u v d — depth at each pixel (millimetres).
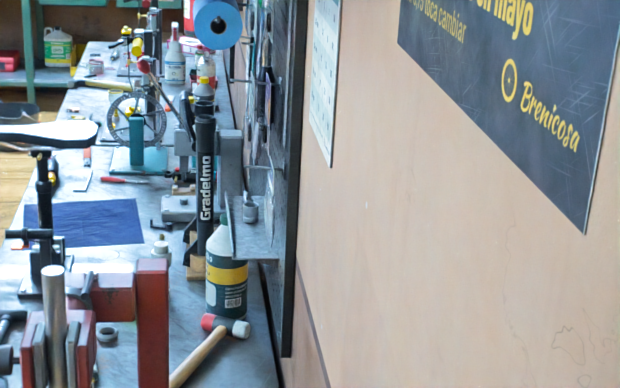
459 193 646
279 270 1658
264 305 2034
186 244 2278
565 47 463
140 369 1466
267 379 1760
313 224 1368
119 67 3879
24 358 1198
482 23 591
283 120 1590
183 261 2151
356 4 1028
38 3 6482
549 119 483
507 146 546
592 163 433
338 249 1148
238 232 1753
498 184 566
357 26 1022
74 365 1216
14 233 1965
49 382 1247
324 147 1235
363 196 989
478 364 605
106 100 3443
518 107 528
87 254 2221
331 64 1176
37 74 6259
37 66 6458
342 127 1119
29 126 2013
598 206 430
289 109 1500
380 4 903
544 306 494
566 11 462
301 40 1436
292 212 1543
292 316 1631
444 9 677
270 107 1736
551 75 481
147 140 3014
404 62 806
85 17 6633
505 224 554
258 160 2116
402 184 814
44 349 1218
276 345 1911
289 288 1595
